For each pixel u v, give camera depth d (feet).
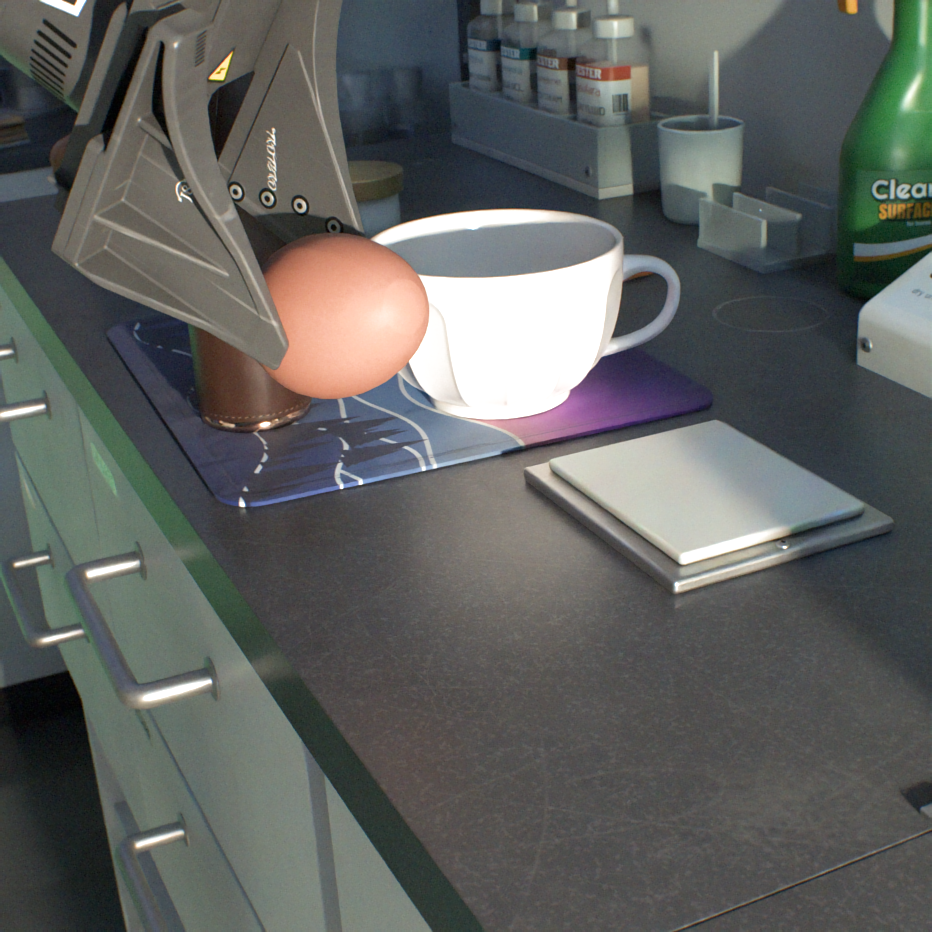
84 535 3.123
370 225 3.247
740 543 1.836
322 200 1.866
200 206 1.662
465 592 1.824
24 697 7.230
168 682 2.129
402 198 3.673
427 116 4.616
